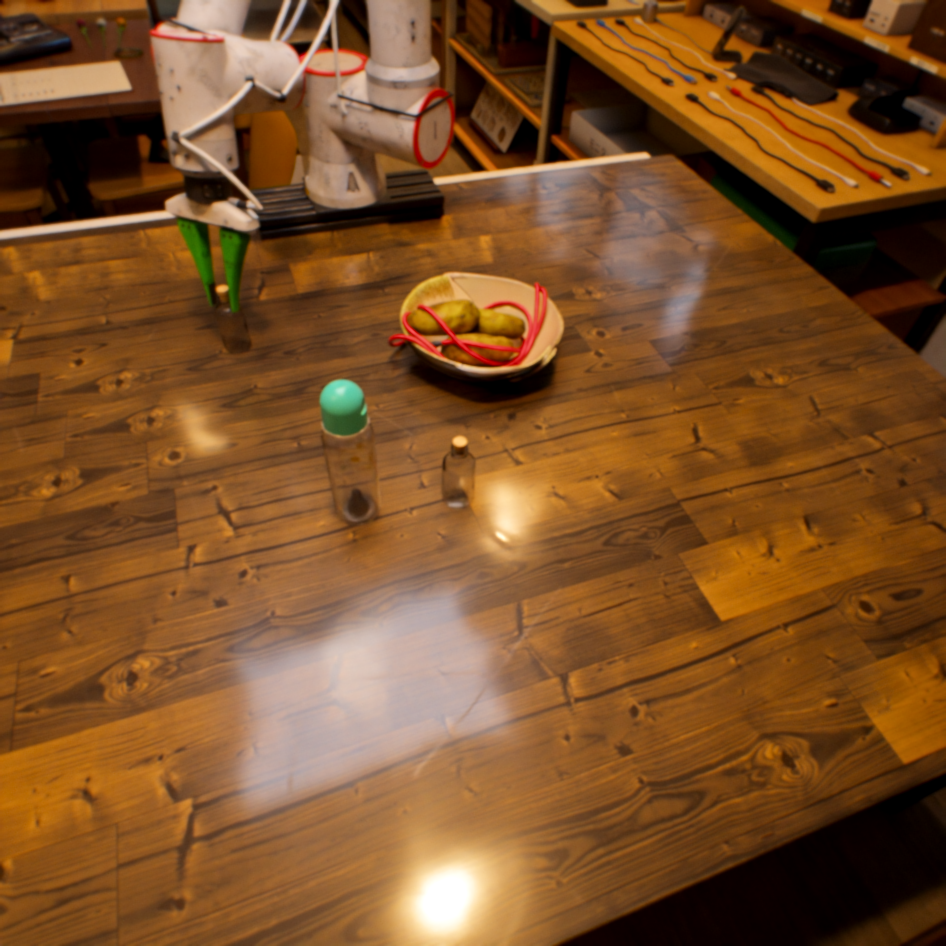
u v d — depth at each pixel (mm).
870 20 1605
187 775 597
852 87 1745
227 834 567
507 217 1291
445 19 2876
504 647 692
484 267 1170
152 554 750
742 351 1039
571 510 816
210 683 654
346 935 524
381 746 621
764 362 1023
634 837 578
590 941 1129
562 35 1996
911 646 711
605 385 973
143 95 1632
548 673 675
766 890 1189
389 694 654
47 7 2061
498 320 956
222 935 521
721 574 762
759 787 609
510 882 552
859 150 1468
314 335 1024
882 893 1192
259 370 965
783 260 1225
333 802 587
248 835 567
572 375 985
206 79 752
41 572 729
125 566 739
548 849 569
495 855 565
